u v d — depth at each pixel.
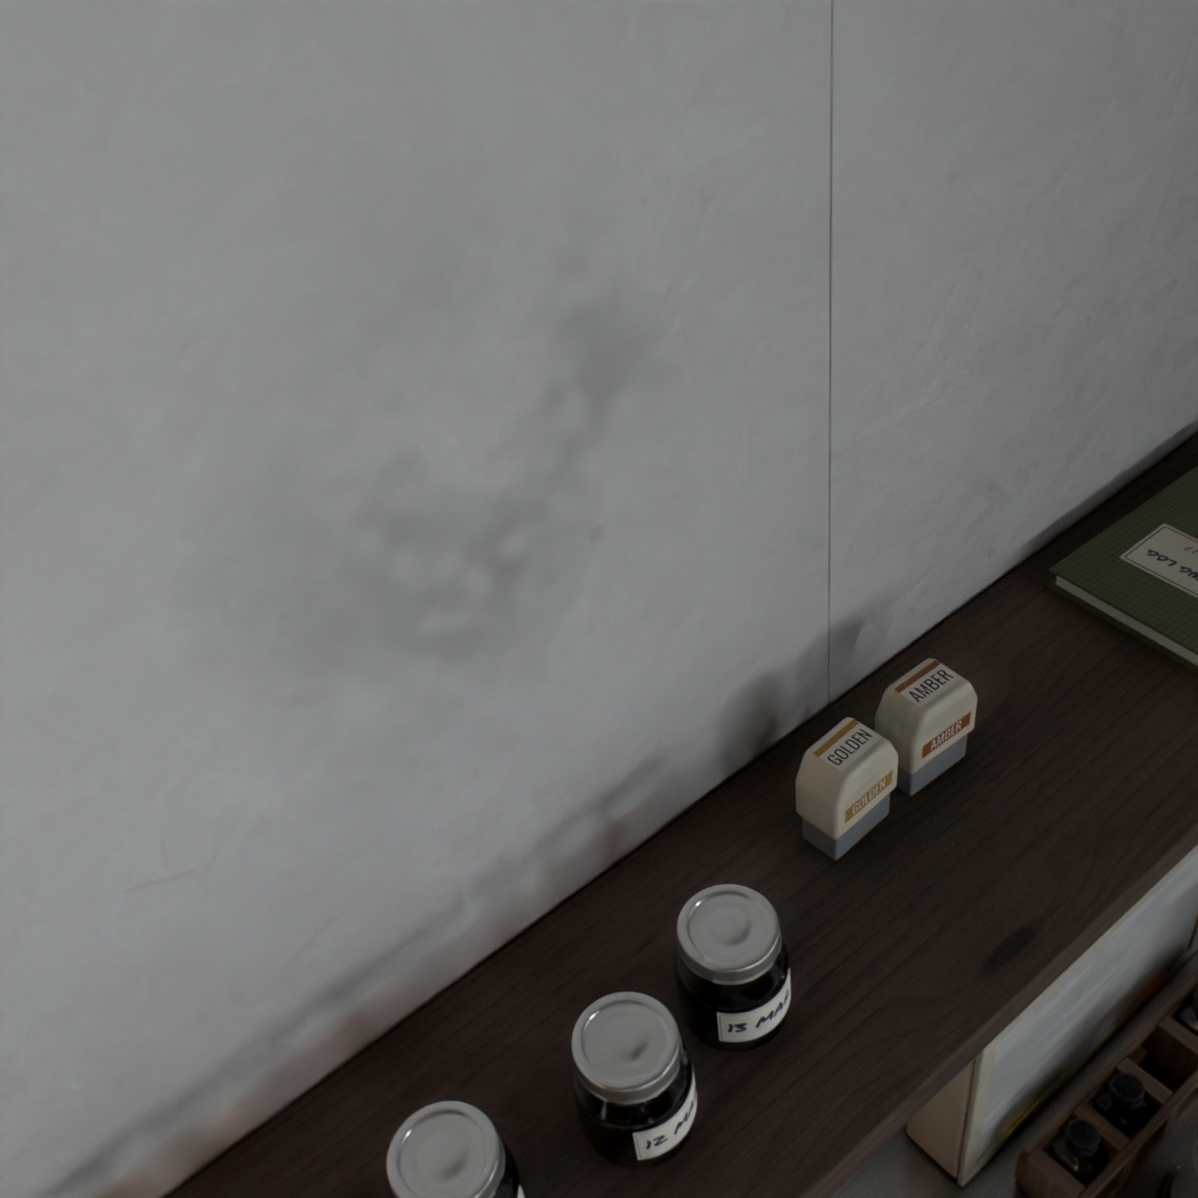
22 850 0.501
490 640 0.612
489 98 0.475
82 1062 0.574
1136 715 0.803
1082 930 0.698
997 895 0.720
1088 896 0.713
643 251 0.558
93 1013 0.564
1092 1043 1.169
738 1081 0.659
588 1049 0.604
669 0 0.505
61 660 0.473
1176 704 0.805
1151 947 1.141
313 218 0.453
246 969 0.613
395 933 0.671
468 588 0.587
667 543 0.661
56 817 0.504
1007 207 0.710
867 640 0.836
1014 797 0.768
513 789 0.676
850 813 0.725
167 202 0.419
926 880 0.733
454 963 0.716
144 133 0.404
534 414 0.562
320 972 0.648
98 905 0.538
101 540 0.460
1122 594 0.859
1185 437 0.997
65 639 0.470
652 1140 0.610
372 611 0.557
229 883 0.579
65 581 0.459
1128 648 0.845
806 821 0.750
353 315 0.482
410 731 0.607
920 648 0.867
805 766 0.723
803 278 0.631
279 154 0.435
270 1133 0.668
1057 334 0.806
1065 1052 1.124
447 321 0.510
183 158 0.415
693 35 0.520
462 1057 0.687
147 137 0.405
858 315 0.672
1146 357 0.895
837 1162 0.623
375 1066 0.689
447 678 0.606
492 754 0.652
